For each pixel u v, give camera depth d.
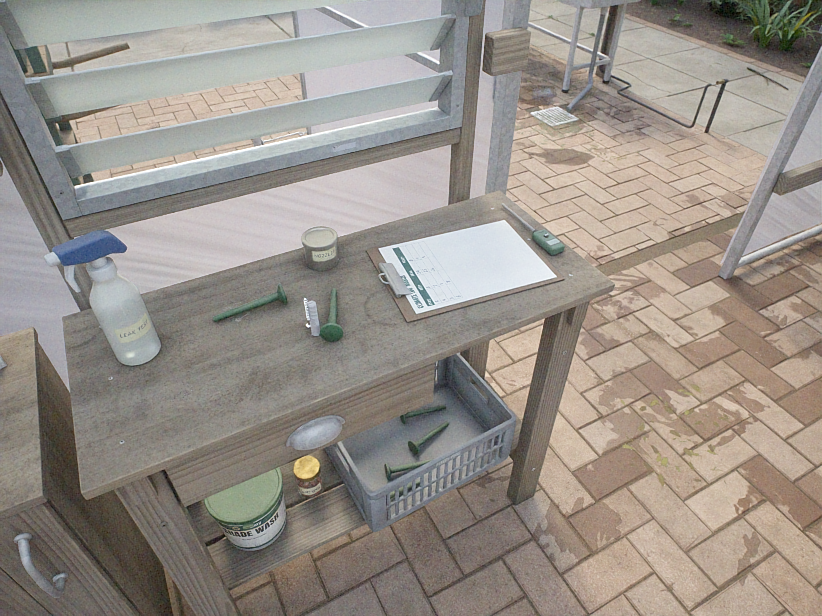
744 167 3.081
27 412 0.856
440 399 1.599
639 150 3.222
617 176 3.001
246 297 1.053
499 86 1.268
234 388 0.892
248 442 0.889
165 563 0.988
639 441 1.772
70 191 0.946
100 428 0.835
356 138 1.140
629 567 1.483
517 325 1.013
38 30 0.830
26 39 0.837
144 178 1.015
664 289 2.321
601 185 2.932
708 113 3.600
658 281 2.355
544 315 1.035
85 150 0.926
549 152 3.196
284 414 0.859
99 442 0.817
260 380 0.904
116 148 0.954
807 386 1.941
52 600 0.901
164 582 1.368
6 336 0.976
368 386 0.915
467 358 1.579
